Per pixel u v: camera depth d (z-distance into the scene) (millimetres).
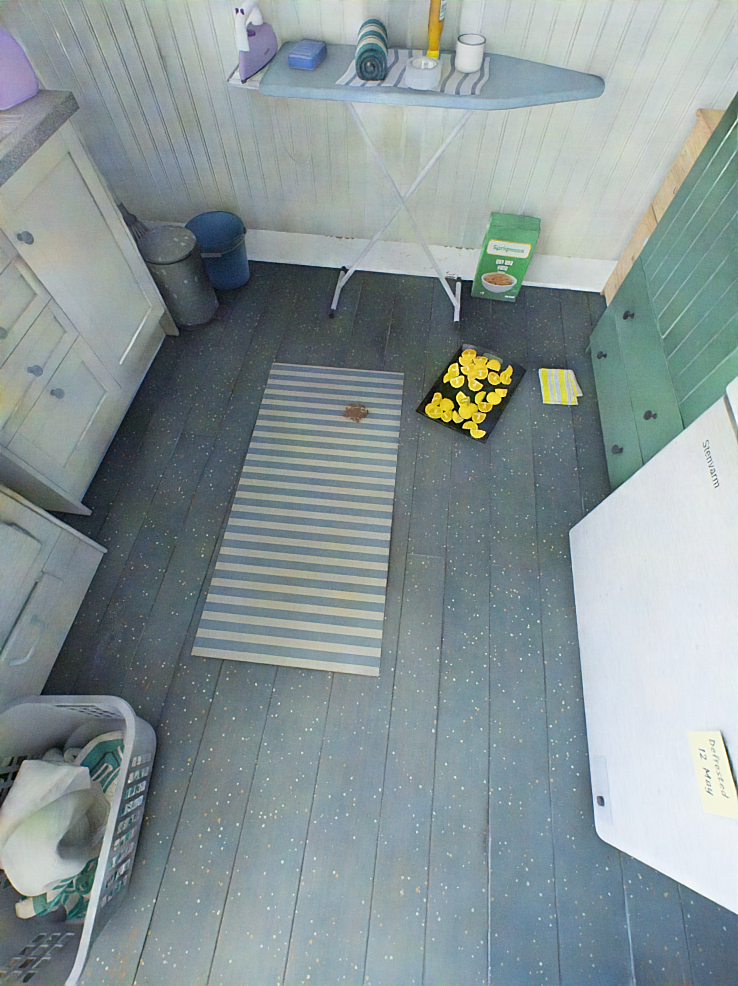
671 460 1007
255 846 1146
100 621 1422
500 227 1870
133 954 1048
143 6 1516
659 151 1675
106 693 1320
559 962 1045
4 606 1093
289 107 1716
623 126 1623
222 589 1466
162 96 1743
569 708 1303
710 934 1066
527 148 1726
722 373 1087
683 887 1108
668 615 950
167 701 1310
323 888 1106
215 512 1612
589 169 1759
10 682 1161
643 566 1064
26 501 1148
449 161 1804
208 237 2165
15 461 1259
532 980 1028
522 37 1453
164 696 1317
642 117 1592
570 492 1654
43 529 1227
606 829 1080
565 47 1460
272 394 1872
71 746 1250
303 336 2051
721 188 1178
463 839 1154
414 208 1990
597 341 1842
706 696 815
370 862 1131
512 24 1430
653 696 966
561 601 1456
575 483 1673
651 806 928
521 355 1995
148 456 1729
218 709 1300
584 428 1798
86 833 1014
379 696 1317
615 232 1960
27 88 1209
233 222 2111
